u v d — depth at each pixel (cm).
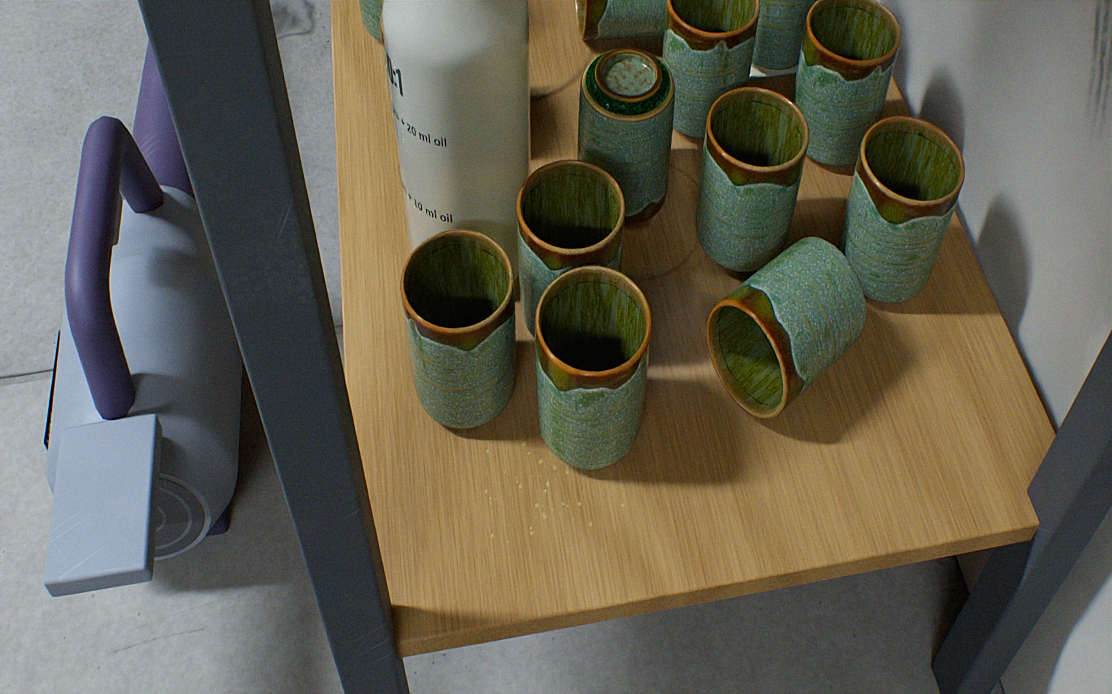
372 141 85.5
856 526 67.1
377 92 88.6
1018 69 73.8
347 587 55.5
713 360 72.0
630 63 76.7
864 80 77.2
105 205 78.4
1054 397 73.5
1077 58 66.9
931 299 76.9
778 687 85.0
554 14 94.0
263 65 33.7
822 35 82.5
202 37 32.5
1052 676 77.3
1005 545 71.8
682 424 71.2
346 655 60.4
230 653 86.4
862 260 74.1
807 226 80.7
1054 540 66.4
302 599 89.0
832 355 69.1
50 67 124.8
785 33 86.1
